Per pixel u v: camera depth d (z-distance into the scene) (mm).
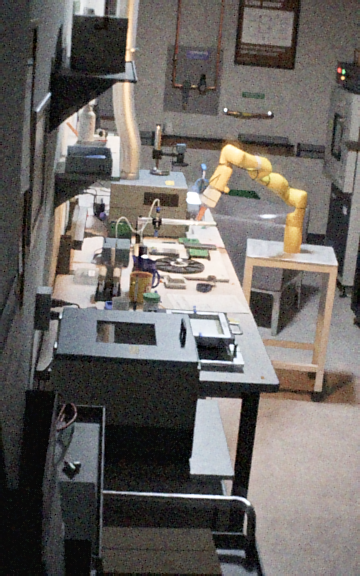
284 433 4952
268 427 5008
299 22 8390
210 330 3352
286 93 8562
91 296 3828
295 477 4488
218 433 2823
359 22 8415
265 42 8421
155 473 2560
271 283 6308
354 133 6981
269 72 8501
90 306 3621
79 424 2120
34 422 1182
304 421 5115
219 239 4907
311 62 8495
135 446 2594
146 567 1928
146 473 2559
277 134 8661
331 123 7574
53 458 1163
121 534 2044
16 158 1050
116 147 4177
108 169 3527
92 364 2523
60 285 3933
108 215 4776
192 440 2599
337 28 8421
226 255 4613
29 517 942
